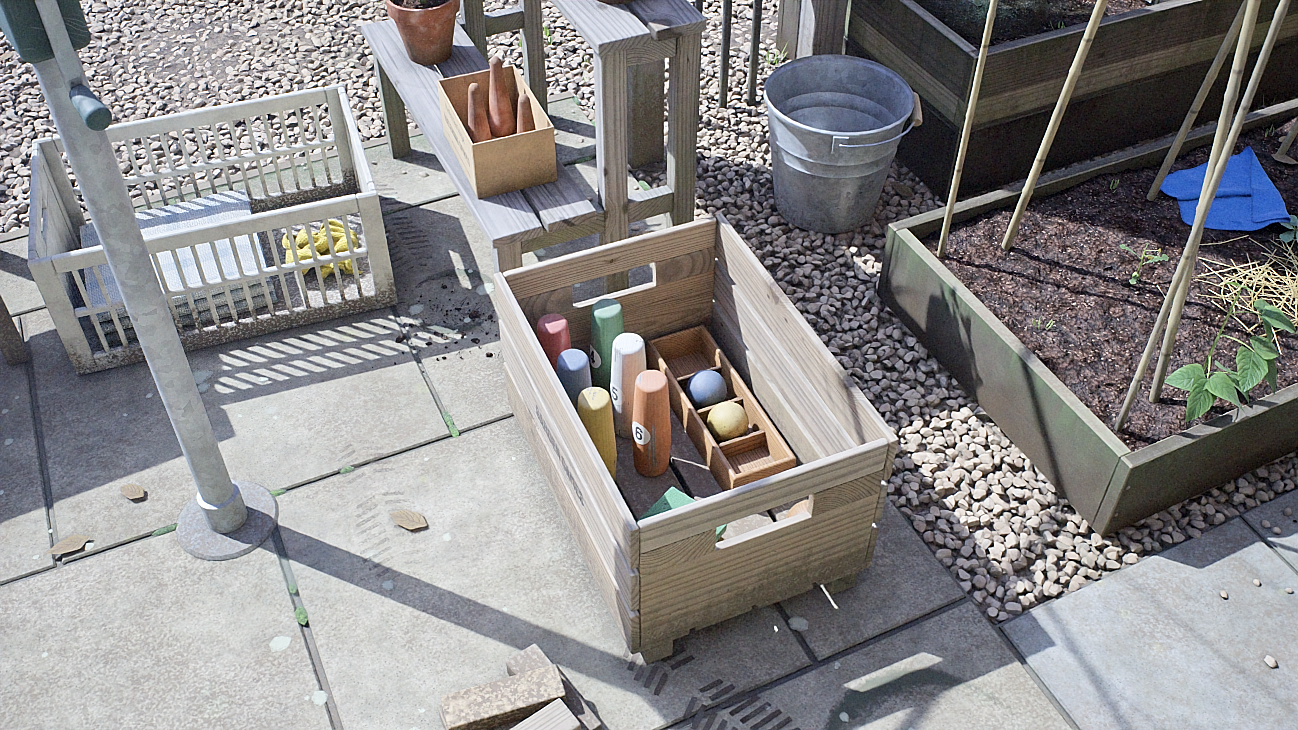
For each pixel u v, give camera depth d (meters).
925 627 1.639
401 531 1.755
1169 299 1.548
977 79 1.773
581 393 1.641
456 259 2.203
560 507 1.732
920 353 2.030
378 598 1.670
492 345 2.040
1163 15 2.256
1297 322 1.887
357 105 2.596
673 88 1.793
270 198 2.282
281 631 1.633
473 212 1.853
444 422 1.912
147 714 1.540
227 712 1.544
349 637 1.624
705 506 1.413
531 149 1.842
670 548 1.439
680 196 1.925
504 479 1.827
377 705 1.551
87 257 1.841
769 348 1.760
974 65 2.120
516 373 1.757
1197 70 2.411
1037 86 2.229
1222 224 2.067
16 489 1.808
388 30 2.243
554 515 1.778
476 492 1.809
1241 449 1.770
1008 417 1.873
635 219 1.919
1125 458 1.651
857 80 2.267
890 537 1.752
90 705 1.548
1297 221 2.048
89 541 1.739
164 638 1.622
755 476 1.706
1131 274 1.973
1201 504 1.801
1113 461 1.670
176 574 1.698
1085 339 1.863
